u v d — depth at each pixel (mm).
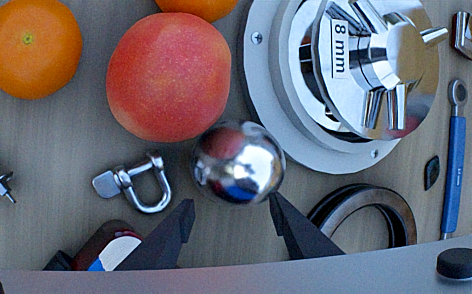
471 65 431
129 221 290
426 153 404
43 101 260
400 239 377
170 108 222
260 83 307
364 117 287
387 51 265
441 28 290
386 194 351
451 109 418
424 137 401
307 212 349
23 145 257
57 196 268
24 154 257
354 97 282
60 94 264
